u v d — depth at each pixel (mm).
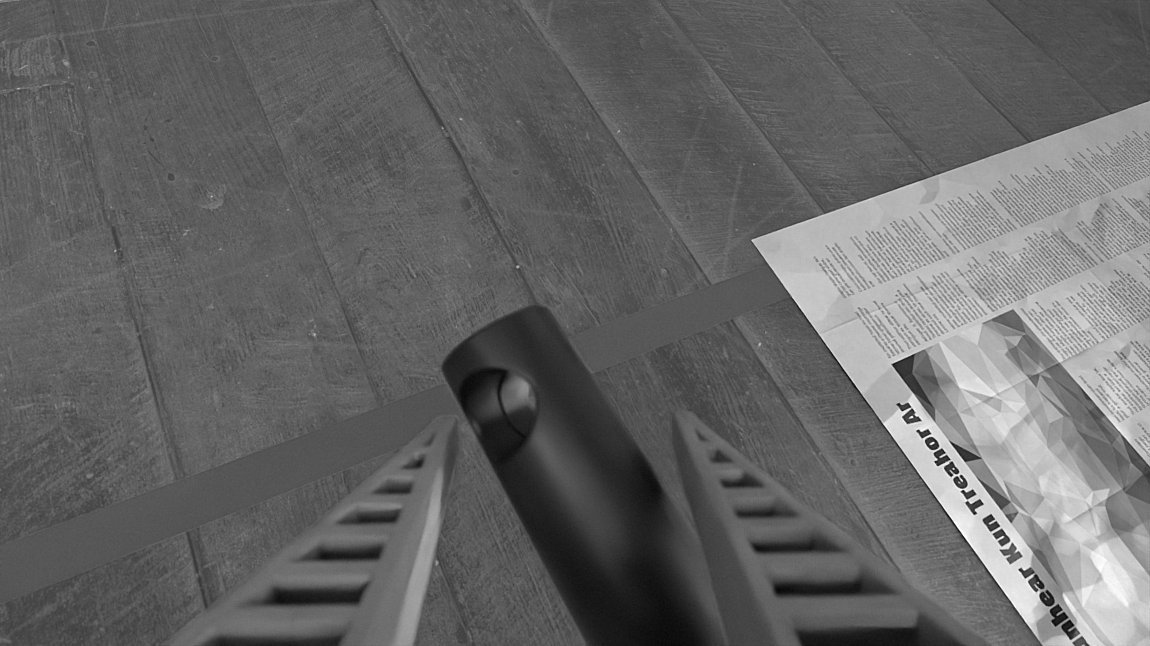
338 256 424
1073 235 517
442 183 462
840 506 389
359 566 100
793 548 110
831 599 91
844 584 100
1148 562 397
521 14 555
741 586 98
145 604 320
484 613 338
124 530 334
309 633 89
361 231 435
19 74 458
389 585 96
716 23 583
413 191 455
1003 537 393
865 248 483
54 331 377
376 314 408
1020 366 452
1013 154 552
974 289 478
